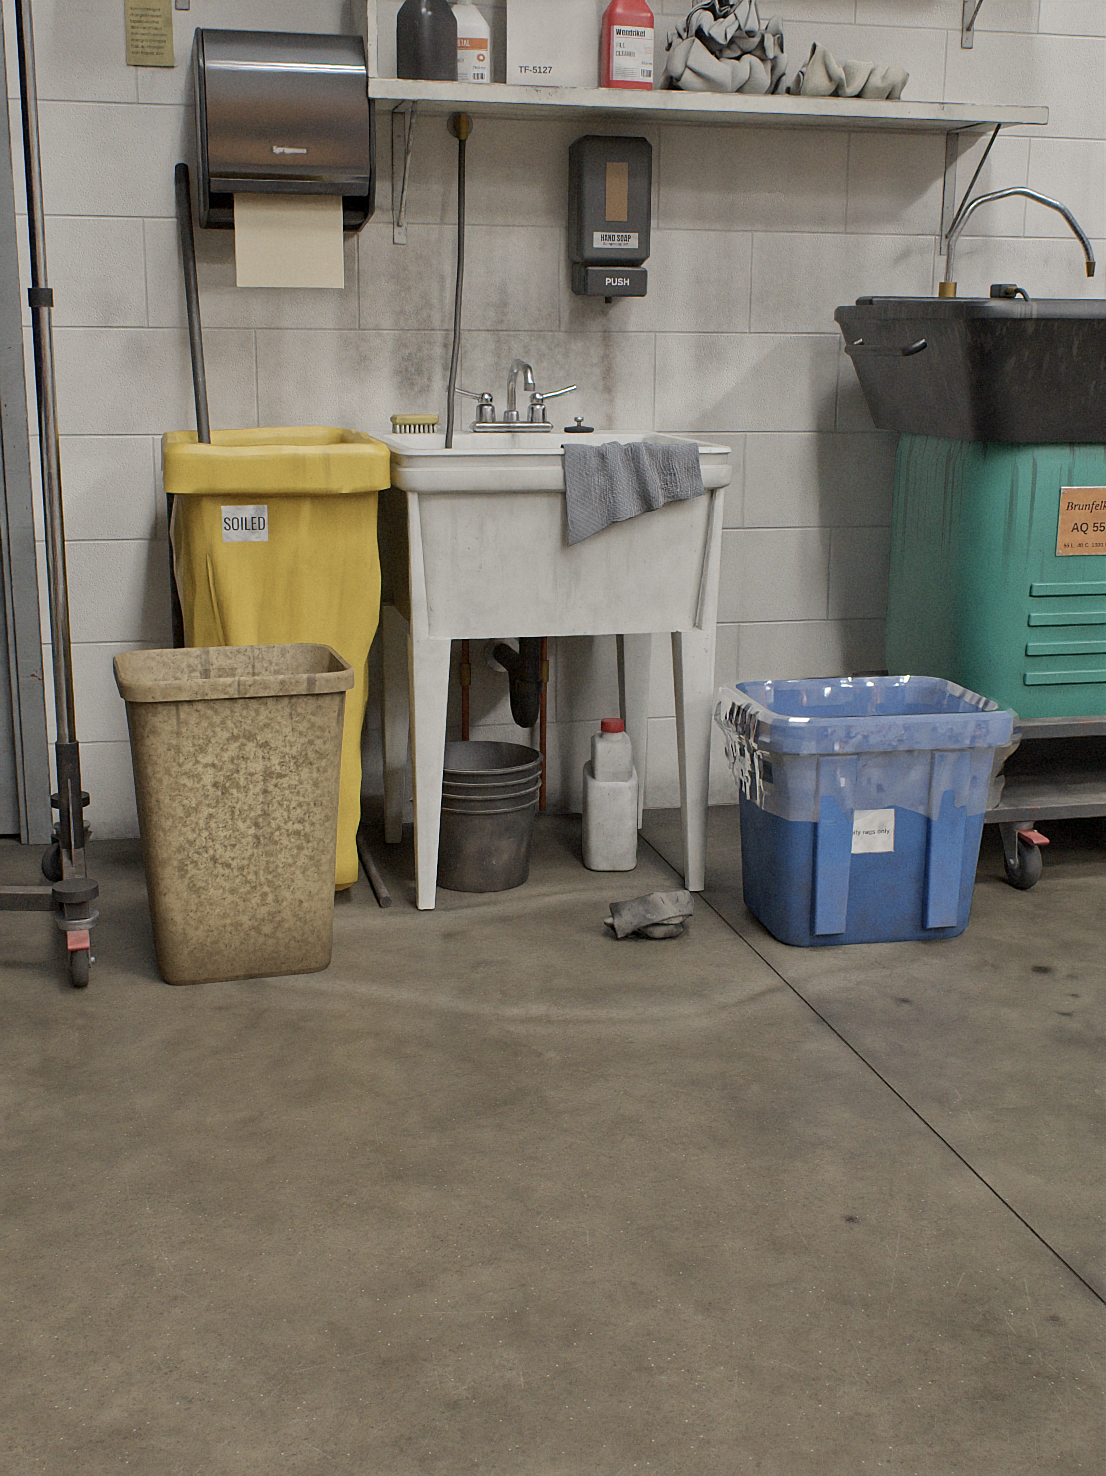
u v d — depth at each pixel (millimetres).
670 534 3006
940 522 3213
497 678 3587
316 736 2646
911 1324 1788
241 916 2690
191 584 2909
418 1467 1556
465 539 2925
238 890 2677
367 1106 2283
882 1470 1557
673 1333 1768
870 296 3423
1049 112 3582
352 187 3085
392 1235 1956
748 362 3556
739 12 3187
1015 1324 1789
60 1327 1770
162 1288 1844
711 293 3506
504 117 3333
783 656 3723
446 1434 1603
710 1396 1664
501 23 3293
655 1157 2147
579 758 3669
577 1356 1727
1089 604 3131
